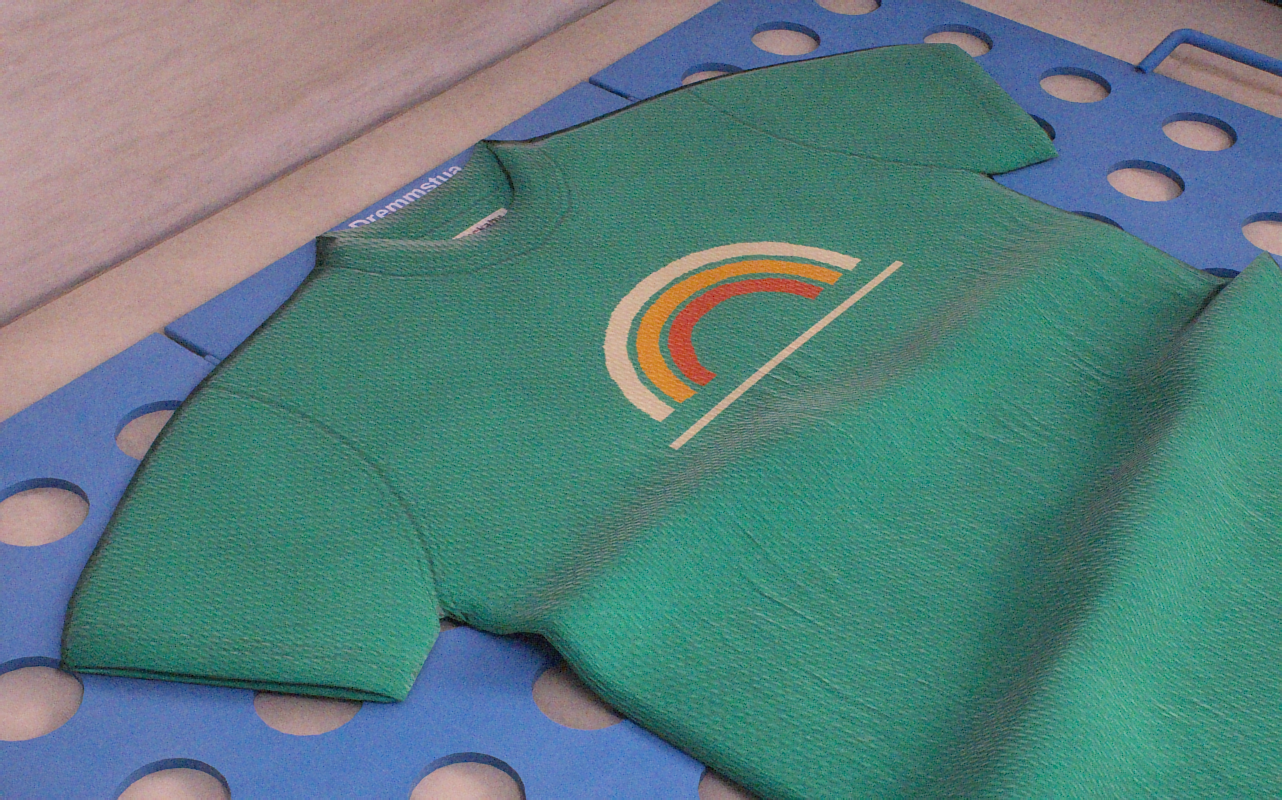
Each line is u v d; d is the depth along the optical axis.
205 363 0.703
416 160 0.826
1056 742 0.548
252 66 0.791
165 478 0.648
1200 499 0.641
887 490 0.658
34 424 0.672
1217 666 0.603
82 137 0.734
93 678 0.582
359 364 0.700
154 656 0.582
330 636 0.593
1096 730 0.558
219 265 0.759
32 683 0.585
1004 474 0.670
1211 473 0.657
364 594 0.608
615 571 0.605
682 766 0.567
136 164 0.763
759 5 0.944
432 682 0.587
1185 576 0.622
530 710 0.581
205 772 0.562
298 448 0.662
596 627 0.593
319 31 0.814
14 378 0.698
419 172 0.819
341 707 0.584
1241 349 0.702
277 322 0.720
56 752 0.559
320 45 0.819
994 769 0.543
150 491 0.643
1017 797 0.532
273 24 0.791
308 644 0.590
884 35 0.927
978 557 0.636
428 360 0.704
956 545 0.640
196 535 0.626
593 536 0.632
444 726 0.574
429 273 0.746
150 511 0.635
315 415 0.676
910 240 0.781
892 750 0.570
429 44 0.876
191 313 0.726
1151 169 0.850
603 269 0.755
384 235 0.770
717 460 0.653
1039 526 0.649
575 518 0.641
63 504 0.647
